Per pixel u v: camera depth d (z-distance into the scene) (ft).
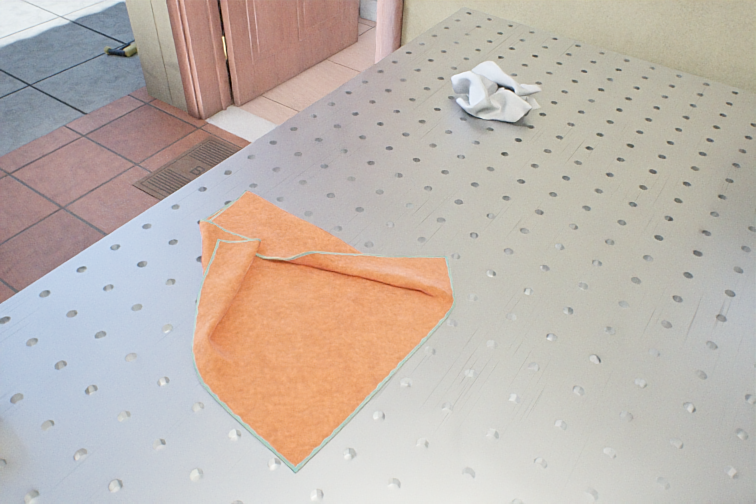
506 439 1.970
